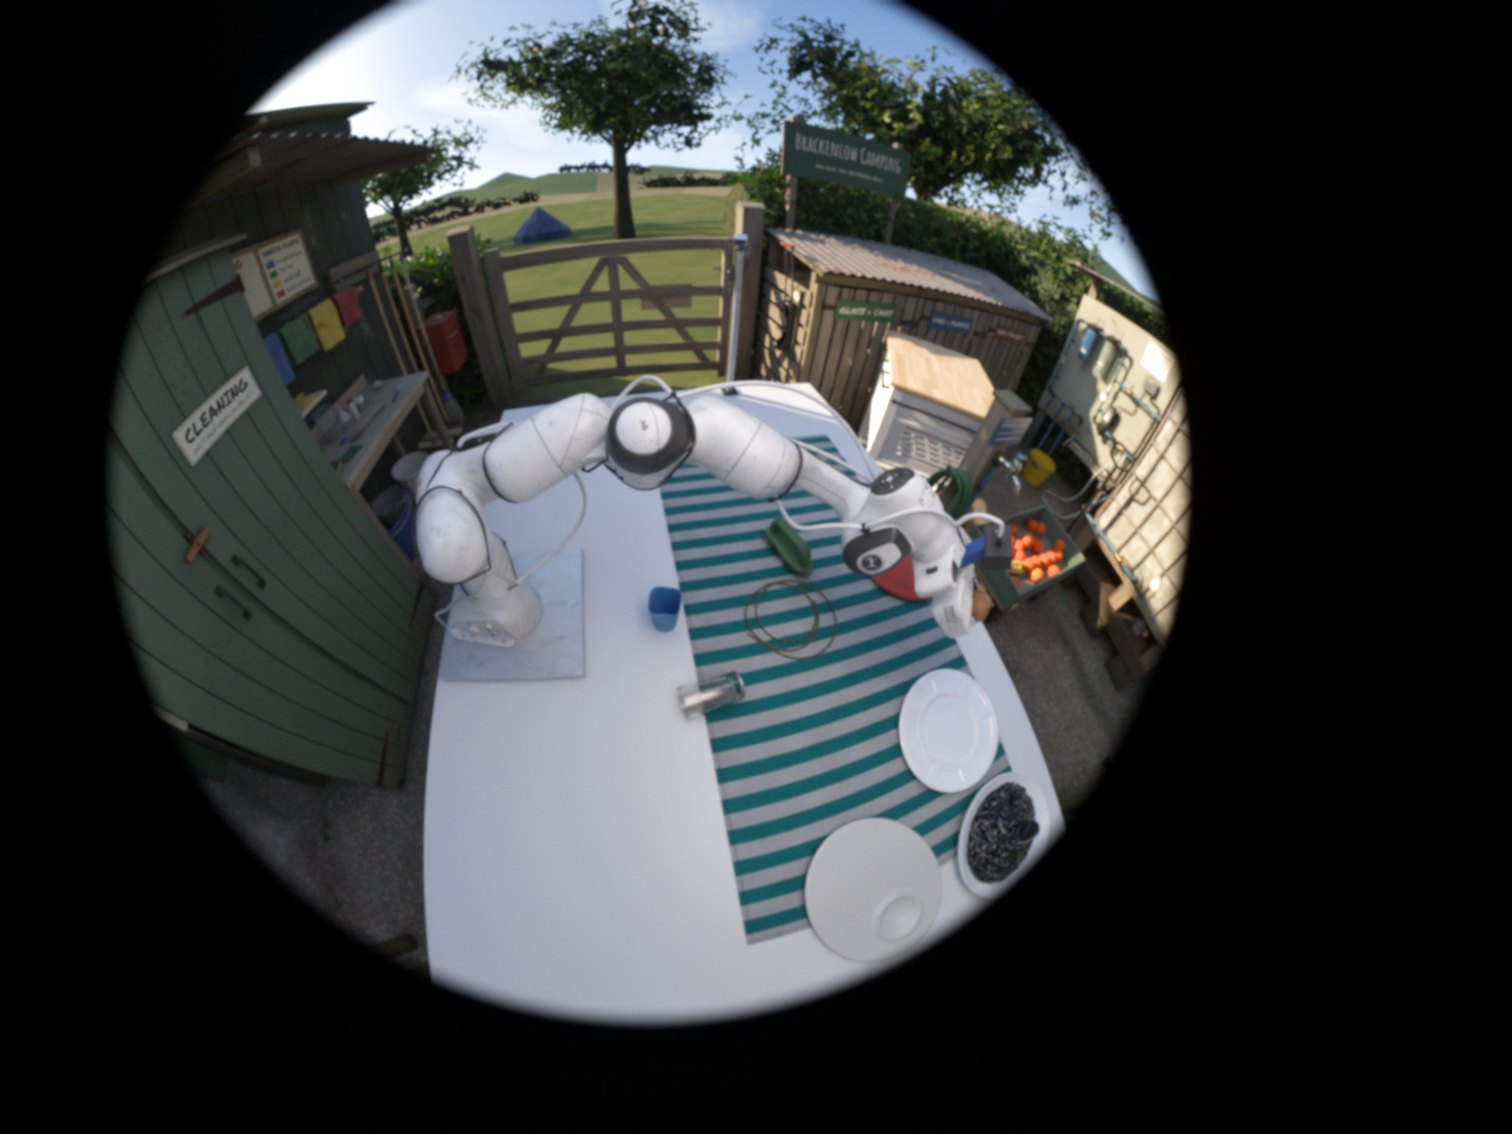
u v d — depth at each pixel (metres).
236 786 0.732
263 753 0.477
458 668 0.663
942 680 0.568
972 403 1.257
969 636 0.639
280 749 0.539
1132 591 0.866
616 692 0.651
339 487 1.057
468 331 2.613
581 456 0.532
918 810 0.402
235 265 0.716
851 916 0.279
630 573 0.855
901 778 0.458
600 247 2.284
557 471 0.526
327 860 0.665
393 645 1.233
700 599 0.795
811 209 2.173
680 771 0.535
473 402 3.164
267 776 0.849
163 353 0.343
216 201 0.526
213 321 0.481
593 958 0.275
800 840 0.416
